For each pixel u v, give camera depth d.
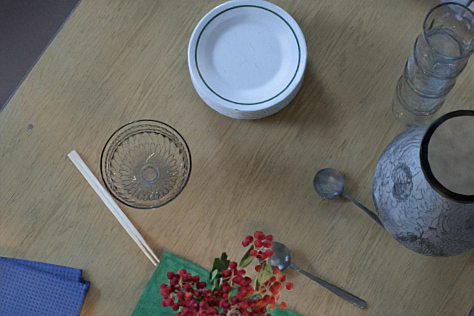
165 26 1.680
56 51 1.673
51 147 1.640
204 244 1.606
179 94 1.656
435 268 1.594
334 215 1.613
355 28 1.677
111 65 1.667
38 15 1.987
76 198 1.622
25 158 1.637
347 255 1.600
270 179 1.626
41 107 1.654
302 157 1.633
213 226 1.611
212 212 1.616
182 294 1.301
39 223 1.614
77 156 1.631
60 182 1.628
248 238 1.363
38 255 1.604
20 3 1.994
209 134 1.642
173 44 1.674
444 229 1.441
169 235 1.609
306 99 1.653
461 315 1.579
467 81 1.657
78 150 1.638
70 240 1.609
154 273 1.593
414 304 1.583
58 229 1.612
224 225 1.612
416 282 1.590
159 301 1.584
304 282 1.592
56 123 1.648
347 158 1.632
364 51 1.669
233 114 1.614
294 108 1.650
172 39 1.676
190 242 1.606
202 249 1.604
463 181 1.329
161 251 1.604
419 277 1.592
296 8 1.685
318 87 1.657
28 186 1.627
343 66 1.664
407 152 1.452
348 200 1.618
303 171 1.628
